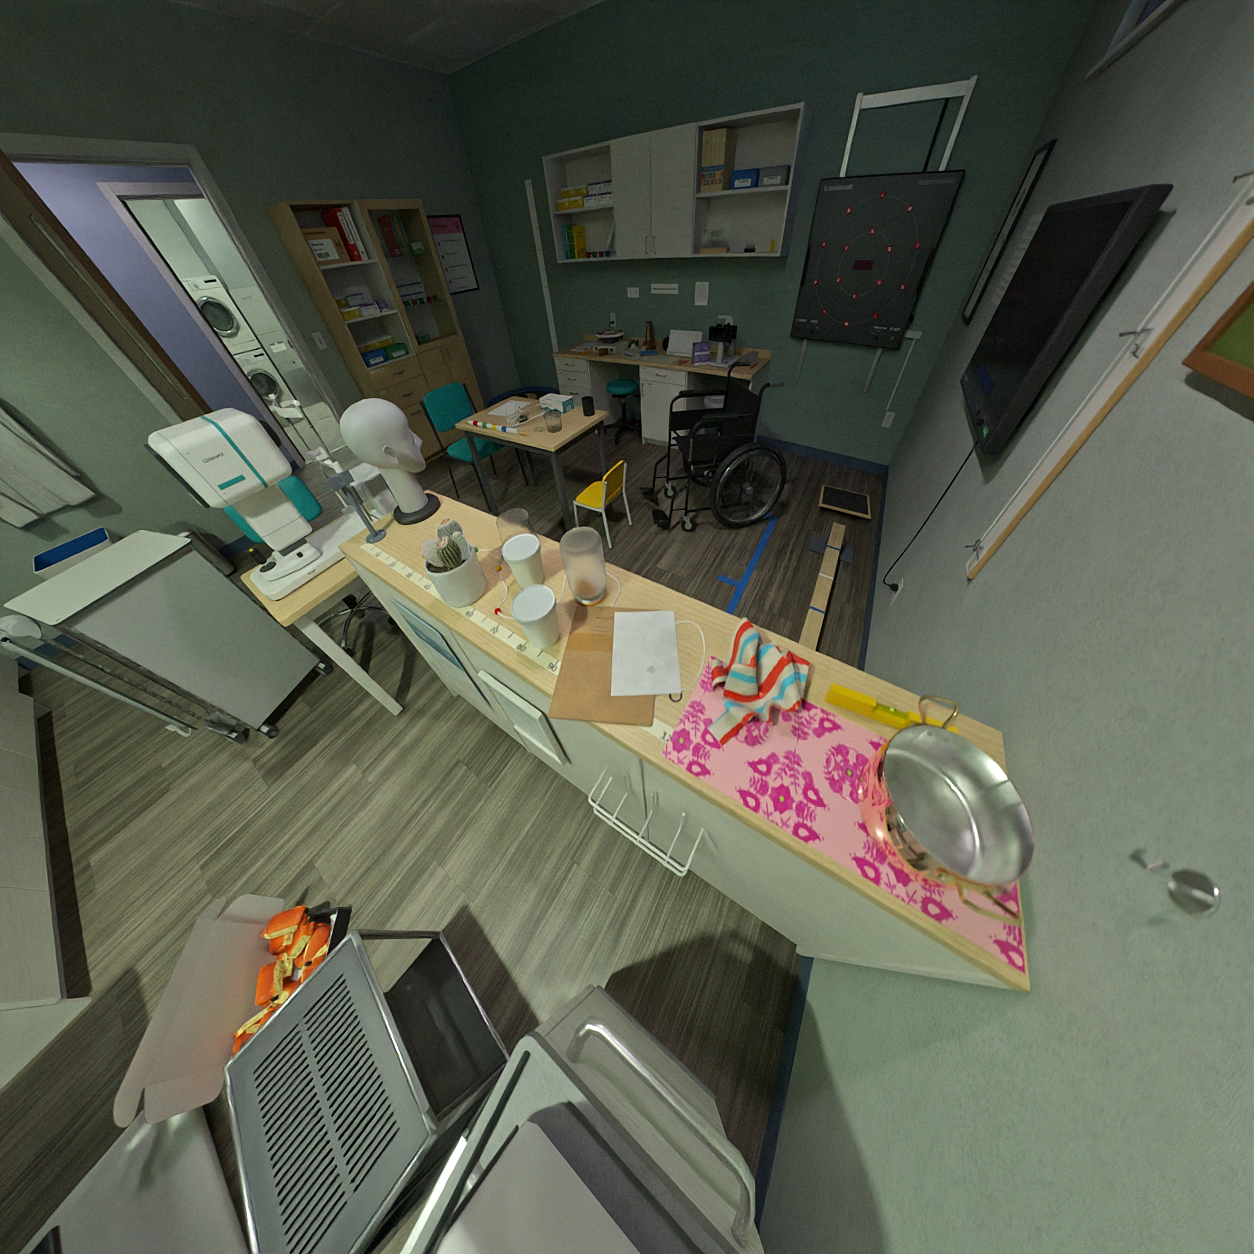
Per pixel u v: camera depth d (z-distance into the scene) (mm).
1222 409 400
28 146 1511
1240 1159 213
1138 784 363
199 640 1337
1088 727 446
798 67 1885
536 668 740
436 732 1636
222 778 1512
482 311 3890
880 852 490
